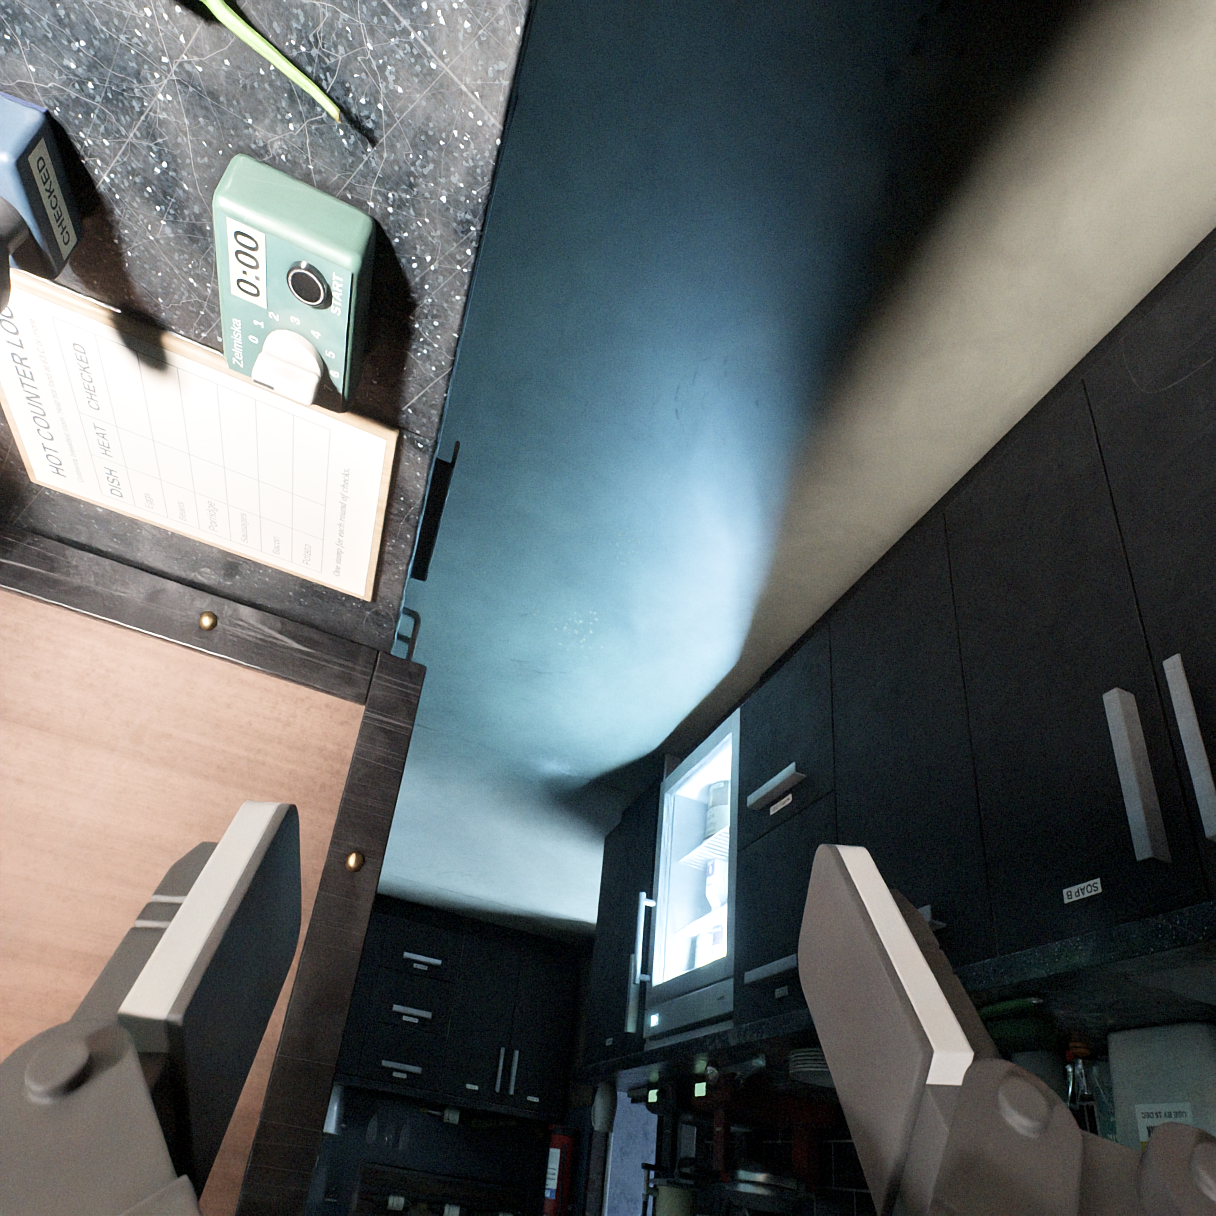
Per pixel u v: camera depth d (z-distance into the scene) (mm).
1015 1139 79
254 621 585
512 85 288
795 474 1744
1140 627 1114
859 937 106
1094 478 1255
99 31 291
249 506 489
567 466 1816
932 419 1581
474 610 2327
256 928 100
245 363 363
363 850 552
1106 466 1237
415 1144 4805
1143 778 1036
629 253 1389
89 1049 72
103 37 293
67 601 540
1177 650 1052
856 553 1919
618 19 1116
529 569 2138
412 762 3262
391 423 430
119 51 296
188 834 518
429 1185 4734
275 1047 491
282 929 112
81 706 523
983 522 1484
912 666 1589
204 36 288
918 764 1502
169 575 573
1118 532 1188
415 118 301
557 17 1124
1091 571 1218
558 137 1251
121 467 476
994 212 1254
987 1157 77
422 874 4487
